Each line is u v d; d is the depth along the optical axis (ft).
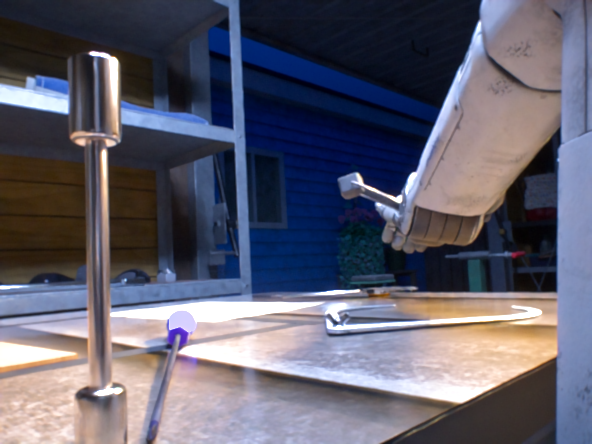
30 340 1.598
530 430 0.814
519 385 0.800
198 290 3.907
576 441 0.520
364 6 7.006
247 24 7.407
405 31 7.860
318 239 15.072
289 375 0.887
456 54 8.882
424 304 2.128
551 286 14.041
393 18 7.126
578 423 0.517
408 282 18.378
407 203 1.663
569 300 0.544
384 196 1.866
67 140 4.332
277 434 0.579
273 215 14.200
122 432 0.543
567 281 0.550
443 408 0.645
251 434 0.583
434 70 9.612
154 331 1.664
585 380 0.507
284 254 14.003
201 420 0.648
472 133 1.133
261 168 14.048
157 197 5.279
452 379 0.795
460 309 1.849
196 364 1.038
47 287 3.203
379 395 0.724
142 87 5.363
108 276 0.564
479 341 1.136
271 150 14.022
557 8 0.614
